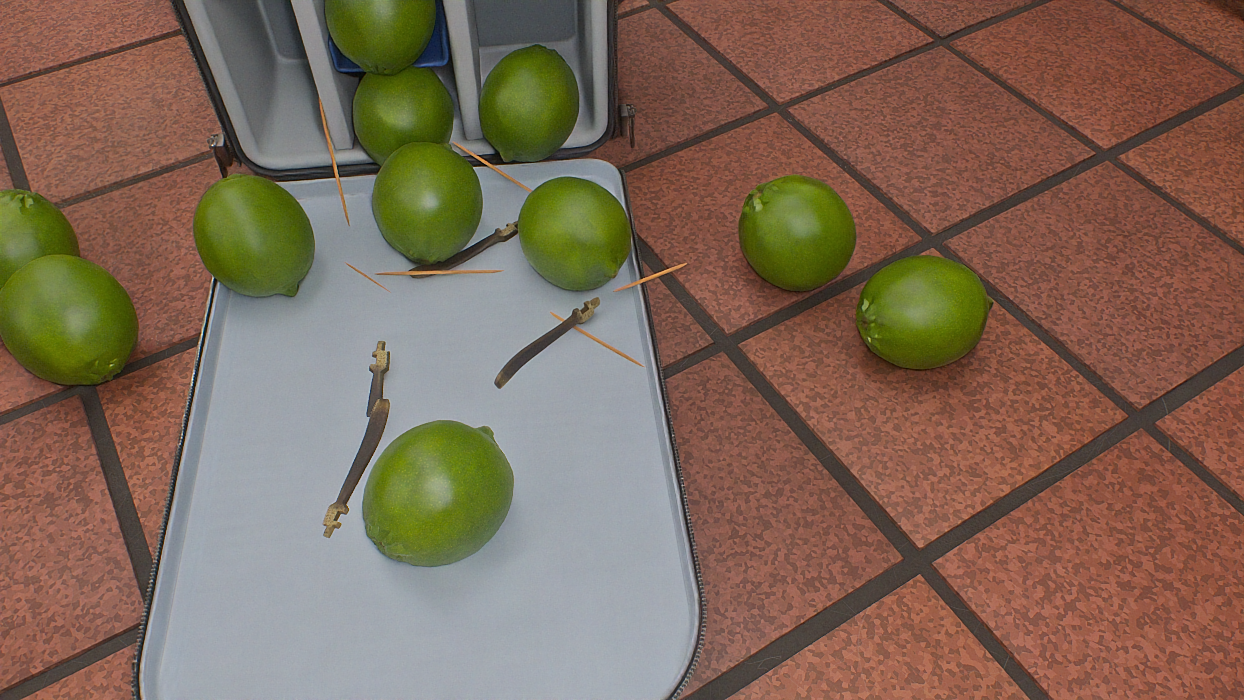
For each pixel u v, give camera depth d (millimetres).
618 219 509
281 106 631
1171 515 461
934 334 474
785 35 722
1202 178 618
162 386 510
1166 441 492
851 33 723
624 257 521
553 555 438
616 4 542
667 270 549
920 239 583
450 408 490
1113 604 432
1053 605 432
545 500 456
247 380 504
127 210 598
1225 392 509
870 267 571
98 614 429
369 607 422
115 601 433
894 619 428
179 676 404
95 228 587
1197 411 501
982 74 691
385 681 402
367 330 524
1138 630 425
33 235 504
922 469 478
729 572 442
